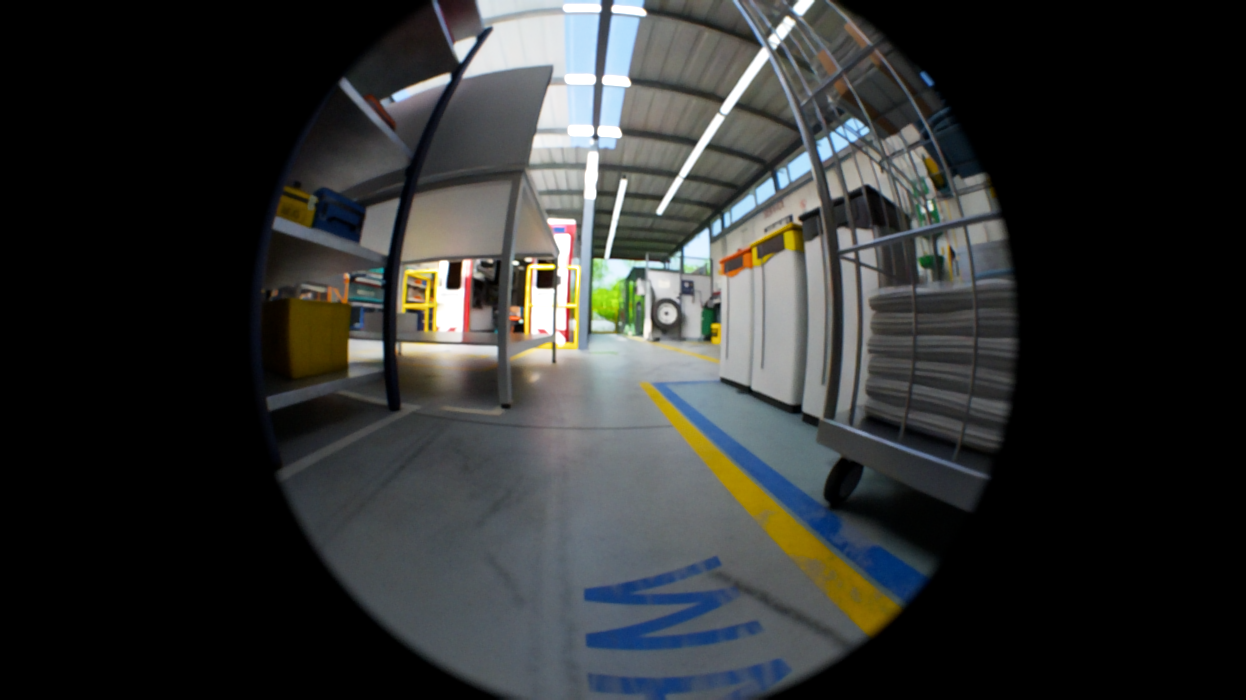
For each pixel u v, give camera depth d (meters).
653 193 5.789
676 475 0.491
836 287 0.315
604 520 0.345
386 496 0.256
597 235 9.033
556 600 0.180
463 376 1.311
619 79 2.358
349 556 0.098
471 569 0.192
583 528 0.321
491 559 0.221
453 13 0.383
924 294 0.195
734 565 0.234
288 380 0.251
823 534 0.244
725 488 0.428
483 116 0.787
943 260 1.036
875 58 0.122
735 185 4.990
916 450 0.158
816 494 0.350
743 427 0.744
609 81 2.340
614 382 1.429
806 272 0.808
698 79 2.290
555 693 0.056
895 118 0.226
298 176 0.279
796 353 0.817
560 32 1.516
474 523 0.282
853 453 0.254
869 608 0.081
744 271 1.207
